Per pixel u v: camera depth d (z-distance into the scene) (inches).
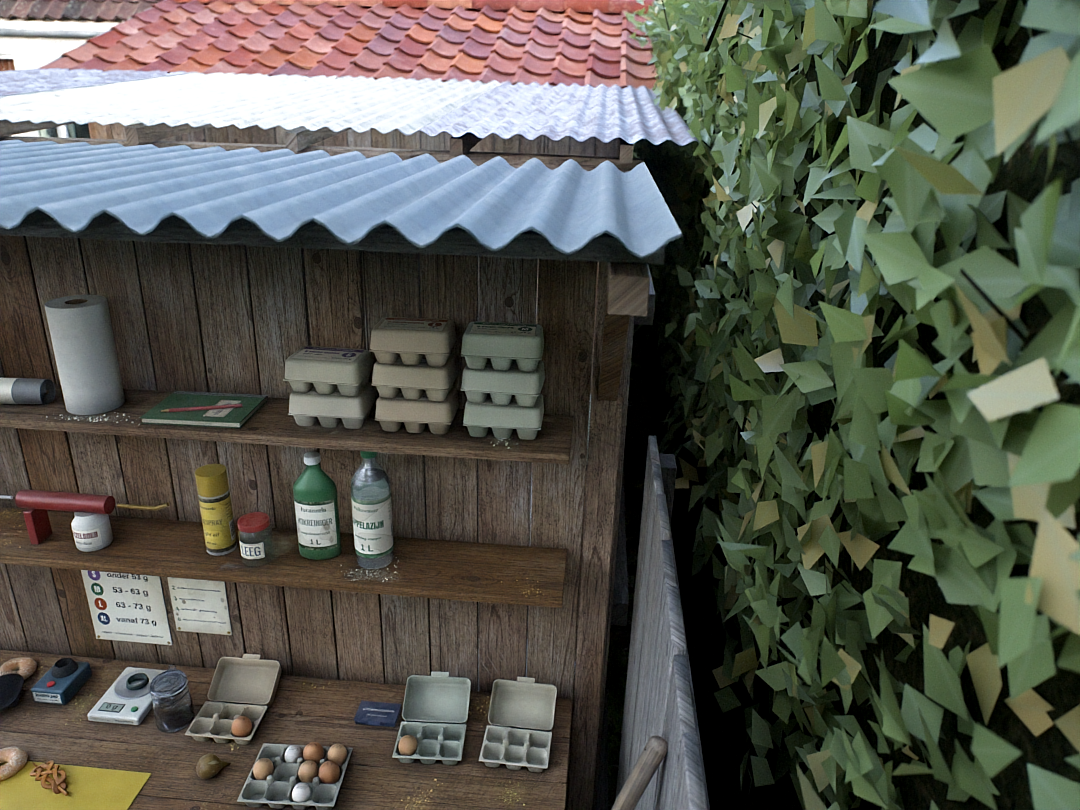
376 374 59.79
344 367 59.63
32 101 112.30
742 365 45.26
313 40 191.61
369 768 68.03
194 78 156.72
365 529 65.24
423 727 71.13
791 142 57.44
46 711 72.67
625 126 105.37
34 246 64.39
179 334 66.29
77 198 33.51
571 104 131.73
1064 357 18.49
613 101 134.33
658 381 207.79
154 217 33.04
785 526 41.49
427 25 204.61
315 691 76.58
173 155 55.80
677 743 38.07
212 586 75.66
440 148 176.23
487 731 70.91
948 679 30.91
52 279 65.34
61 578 76.90
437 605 74.59
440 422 60.65
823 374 39.17
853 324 32.55
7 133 101.06
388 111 109.22
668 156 138.22
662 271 134.35
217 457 70.55
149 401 65.90
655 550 56.73
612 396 63.90
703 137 96.54
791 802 61.27
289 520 72.32
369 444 59.83
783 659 63.61
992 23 32.67
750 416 60.75
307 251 62.80
